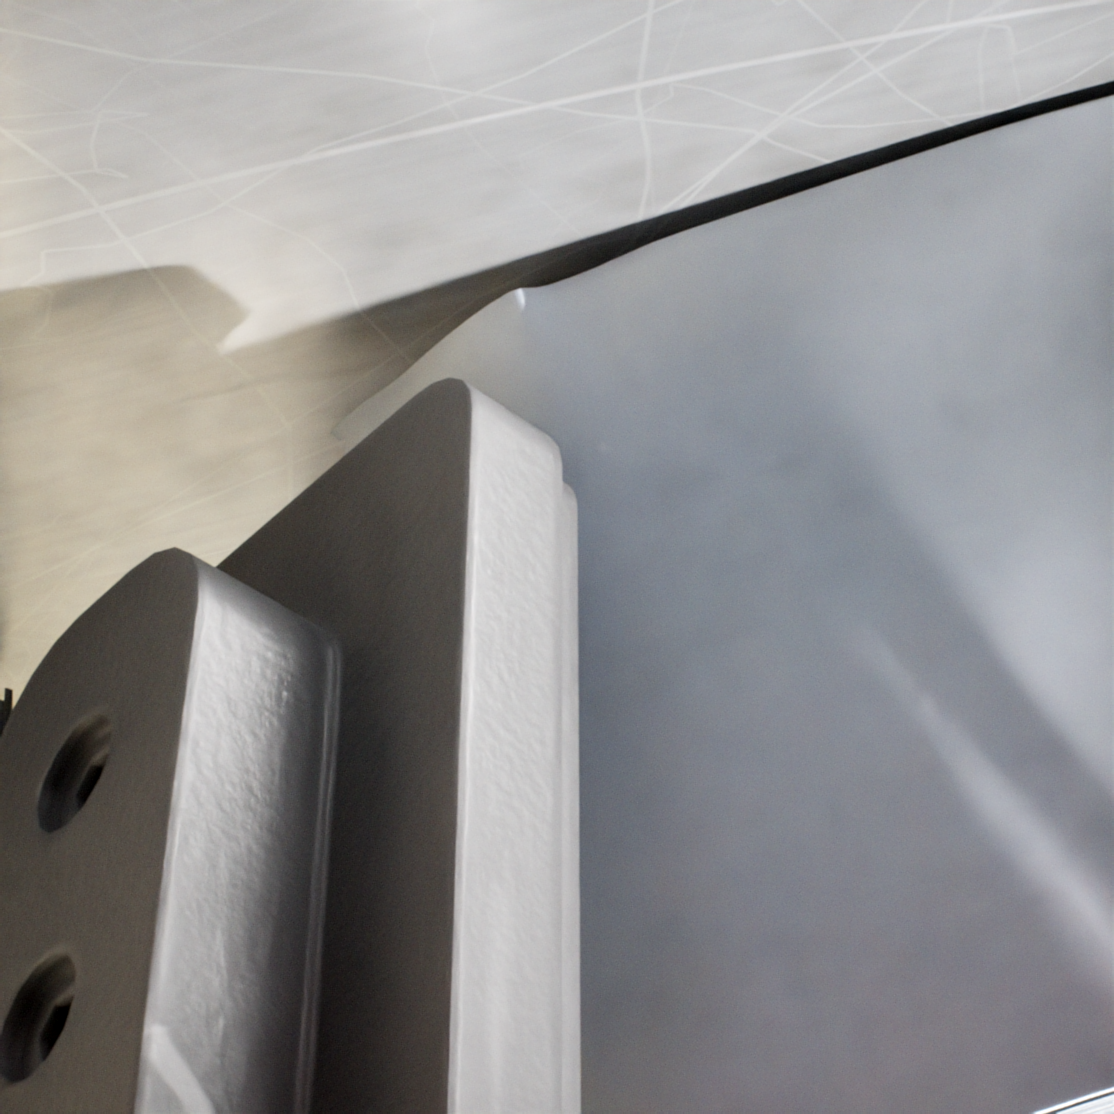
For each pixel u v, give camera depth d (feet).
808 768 0.334
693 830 0.338
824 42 0.343
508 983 0.278
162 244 0.360
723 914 0.332
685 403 0.362
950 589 0.337
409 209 0.363
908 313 0.357
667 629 0.350
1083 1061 0.307
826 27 0.340
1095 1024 0.308
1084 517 0.336
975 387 0.349
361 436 0.395
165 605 0.326
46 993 0.305
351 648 0.330
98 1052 0.278
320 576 0.349
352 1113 0.274
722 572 0.349
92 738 0.332
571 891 0.302
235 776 0.305
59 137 0.332
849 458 0.350
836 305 0.360
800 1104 0.319
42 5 0.307
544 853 0.296
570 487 0.354
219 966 0.286
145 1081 0.268
